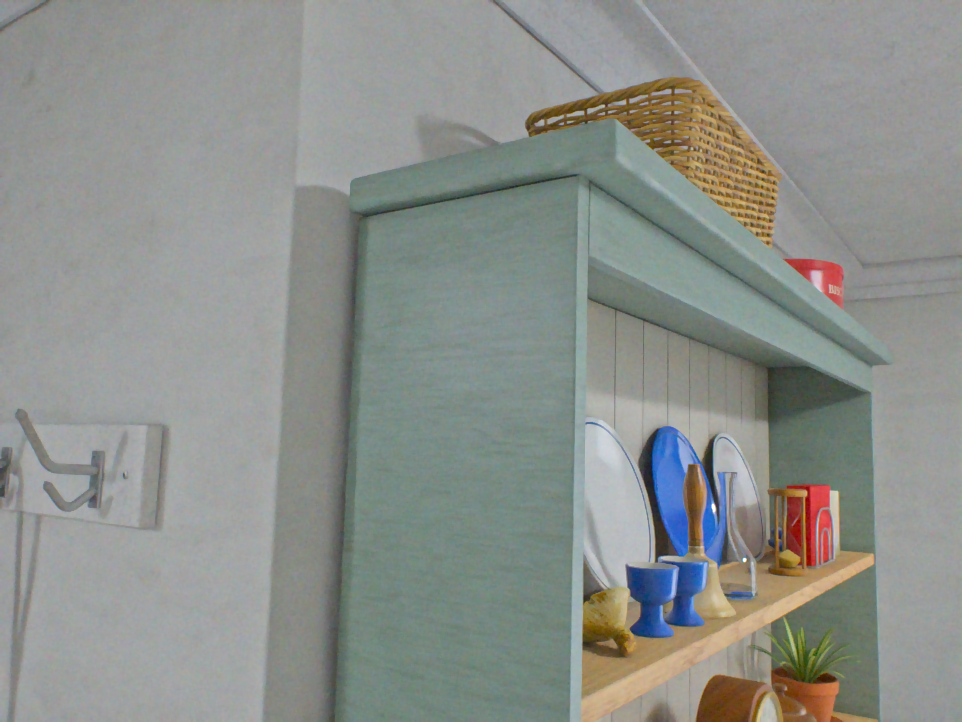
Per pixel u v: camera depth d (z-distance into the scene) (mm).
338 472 673
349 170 700
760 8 1054
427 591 590
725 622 812
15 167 933
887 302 2407
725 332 1222
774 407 1637
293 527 630
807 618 1556
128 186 788
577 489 537
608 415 1023
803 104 1331
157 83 779
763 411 1613
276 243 650
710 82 1264
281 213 650
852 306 2462
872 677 1481
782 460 1616
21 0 943
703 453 1310
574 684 522
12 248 914
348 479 649
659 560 810
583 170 552
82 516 734
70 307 825
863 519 1520
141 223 767
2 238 931
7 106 964
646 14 1053
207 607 646
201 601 652
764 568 1239
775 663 1580
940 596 2242
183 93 751
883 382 2388
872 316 2426
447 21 830
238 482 642
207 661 639
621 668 621
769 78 1244
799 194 1736
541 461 548
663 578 734
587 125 541
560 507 535
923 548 2279
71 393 804
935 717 2216
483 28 886
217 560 646
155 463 699
